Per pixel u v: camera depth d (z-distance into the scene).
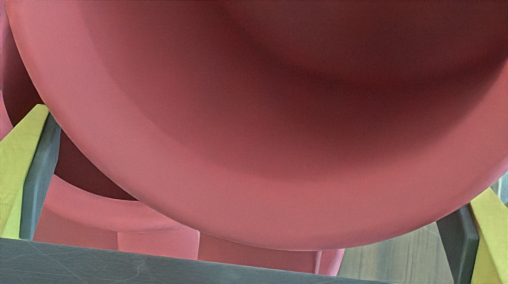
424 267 0.456
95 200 0.346
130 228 0.343
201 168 0.222
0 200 0.199
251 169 0.227
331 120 0.269
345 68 0.308
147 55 0.245
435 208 0.210
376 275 0.454
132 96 0.227
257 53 0.299
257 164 0.230
